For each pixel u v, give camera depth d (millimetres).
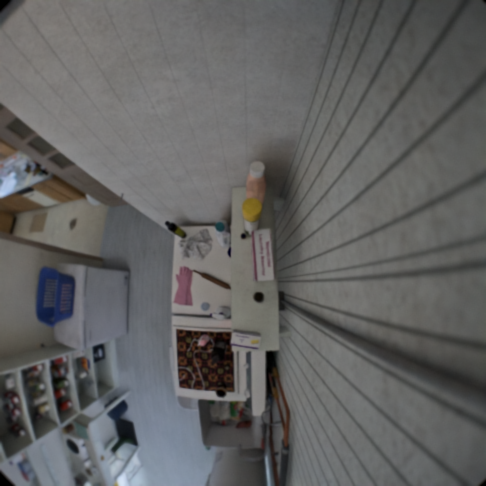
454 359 75
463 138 70
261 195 678
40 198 2029
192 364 1080
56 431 742
